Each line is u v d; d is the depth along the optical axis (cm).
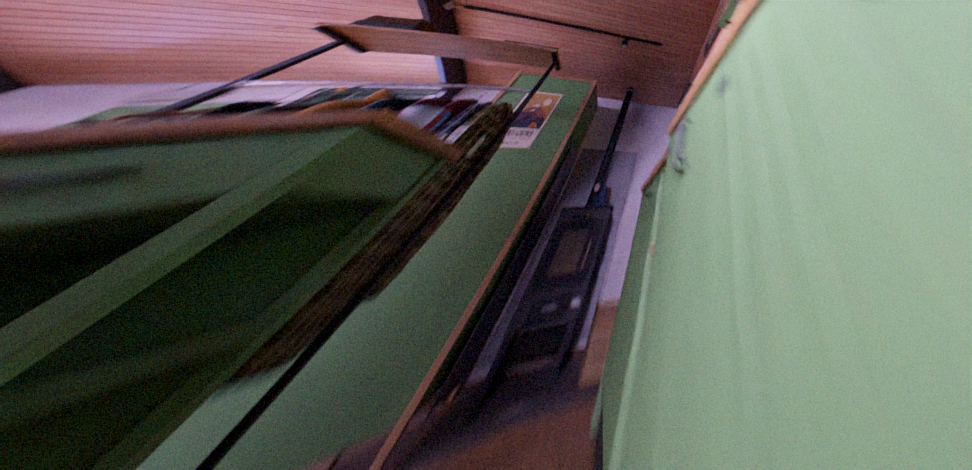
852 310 19.7
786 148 29.5
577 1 303.0
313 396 171.8
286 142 81.4
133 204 73.7
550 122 267.7
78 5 278.5
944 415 15.6
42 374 91.8
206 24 290.5
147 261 68.9
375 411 170.7
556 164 253.1
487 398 208.7
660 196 138.1
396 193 107.2
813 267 23.1
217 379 89.5
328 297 112.4
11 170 76.3
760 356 28.2
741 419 29.8
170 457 164.8
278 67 162.0
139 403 89.6
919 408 16.5
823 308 21.8
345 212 108.2
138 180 75.9
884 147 18.8
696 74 342.0
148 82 315.6
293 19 292.3
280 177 76.8
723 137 49.8
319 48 171.4
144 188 75.2
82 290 67.0
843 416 20.1
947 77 16.3
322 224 106.2
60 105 301.3
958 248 15.0
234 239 103.7
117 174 76.0
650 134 376.9
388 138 94.4
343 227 106.1
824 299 21.8
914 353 16.6
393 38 178.9
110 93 308.9
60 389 69.8
